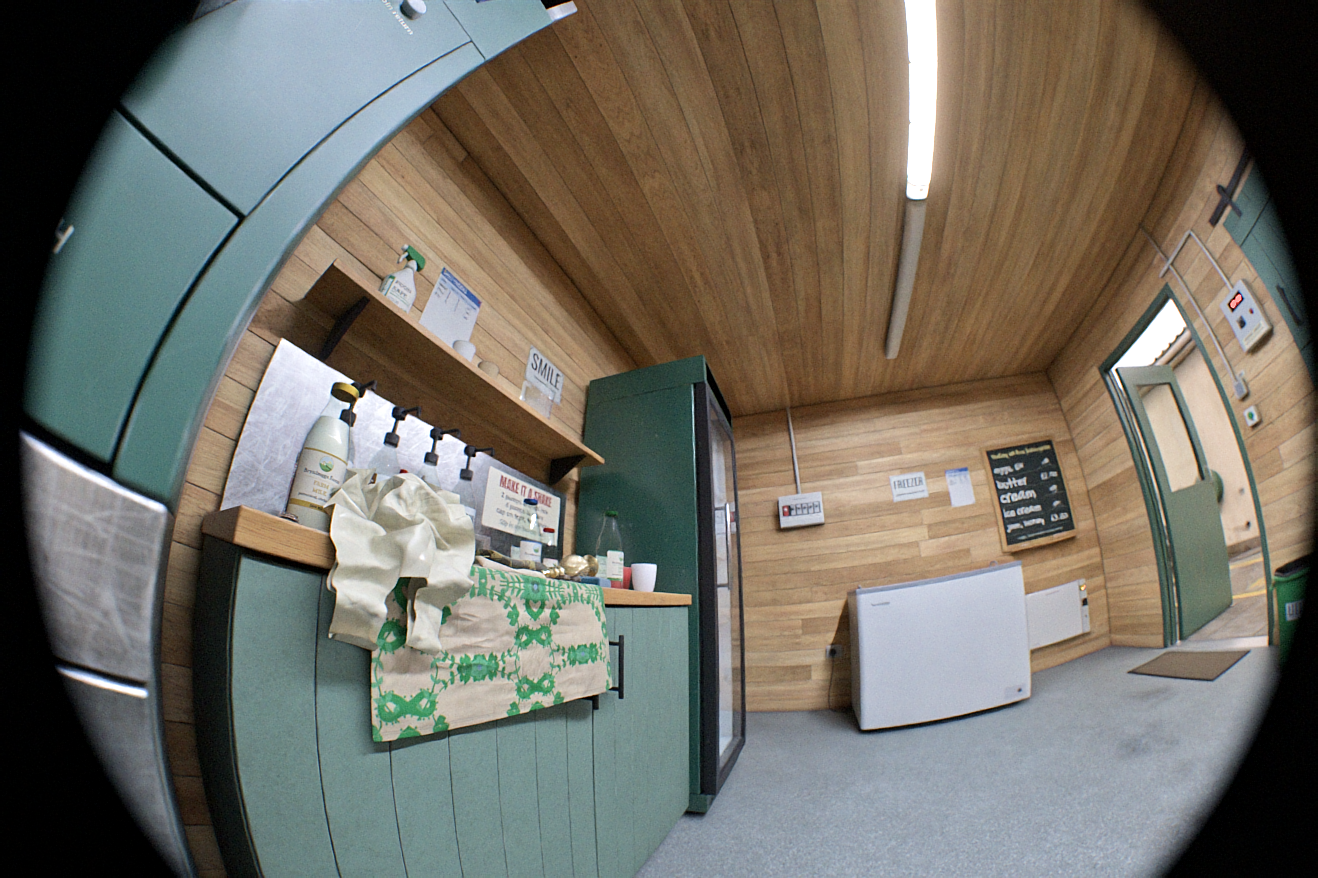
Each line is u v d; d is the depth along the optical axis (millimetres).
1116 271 1257
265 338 533
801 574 2723
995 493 2318
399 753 283
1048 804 486
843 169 1274
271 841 100
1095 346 1682
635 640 886
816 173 1313
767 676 2518
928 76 750
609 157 1281
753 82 974
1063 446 2175
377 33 121
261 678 177
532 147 1200
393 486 397
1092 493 1903
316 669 234
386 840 210
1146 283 1016
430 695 341
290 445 582
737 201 1485
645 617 961
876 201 1394
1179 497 1097
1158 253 836
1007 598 1588
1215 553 803
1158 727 411
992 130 903
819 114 1060
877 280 1852
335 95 112
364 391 670
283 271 558
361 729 254
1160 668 735
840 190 1374
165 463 61
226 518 221
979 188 1184
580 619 647
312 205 121
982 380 2659
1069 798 448
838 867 616
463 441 1141
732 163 1309
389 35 131
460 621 417
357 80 123
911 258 1569
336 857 148
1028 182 1053
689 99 1053
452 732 362
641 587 1222
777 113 1082
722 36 816
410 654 334
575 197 1452
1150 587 1150
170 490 63
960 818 650
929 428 2726
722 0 691
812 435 3089
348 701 254
